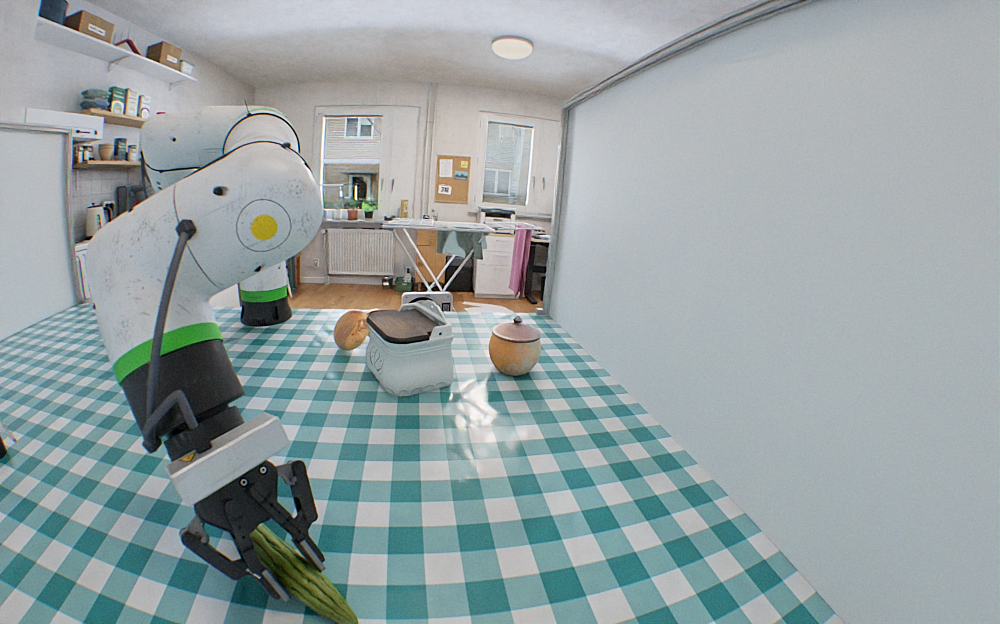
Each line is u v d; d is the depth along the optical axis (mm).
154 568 205
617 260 734
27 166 496
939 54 100
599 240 814
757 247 377
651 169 600
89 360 521
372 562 295
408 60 3015
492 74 3362
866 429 214
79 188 1289
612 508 387
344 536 321
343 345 756
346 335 756
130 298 185
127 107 1454
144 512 263
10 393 313
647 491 412
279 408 528
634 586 277
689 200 504
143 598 169
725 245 433
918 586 104
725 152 417
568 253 996
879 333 212
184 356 207
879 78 170
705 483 418
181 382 200
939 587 86
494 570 302
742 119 375
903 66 140
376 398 600
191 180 213
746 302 397
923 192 155
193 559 237
